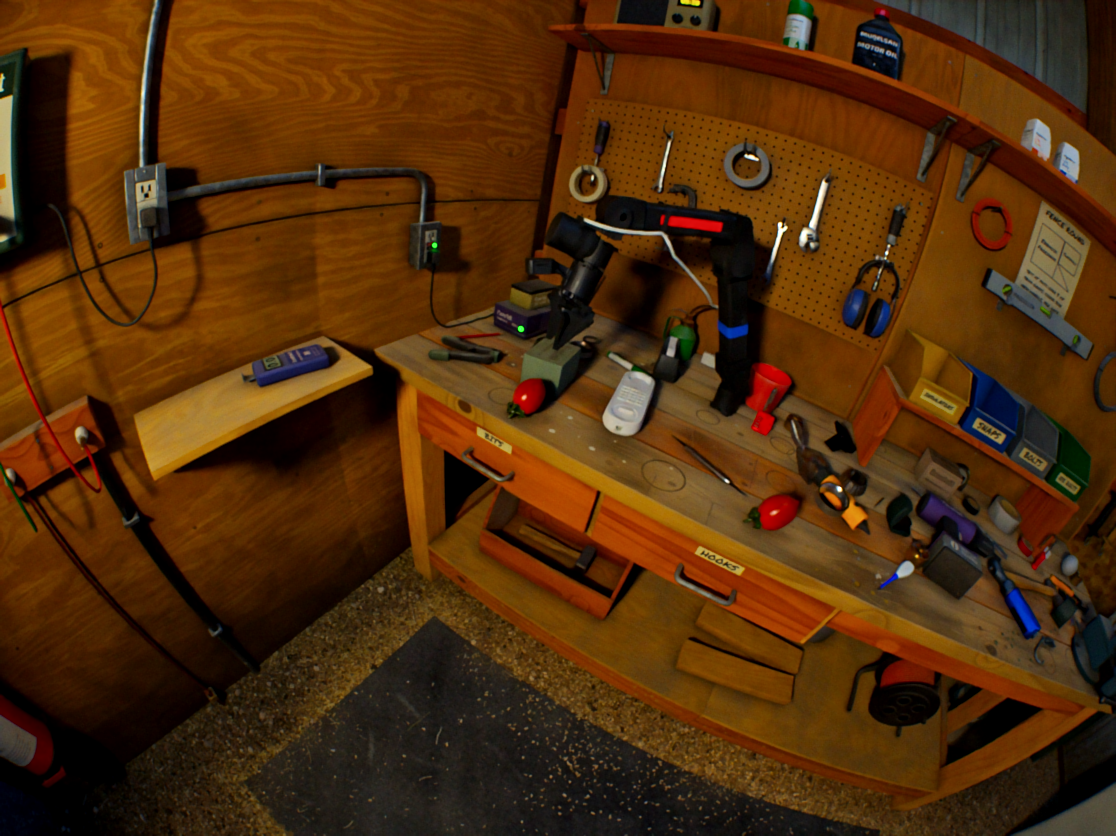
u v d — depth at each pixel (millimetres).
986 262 630
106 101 225
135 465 490
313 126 565
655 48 815
